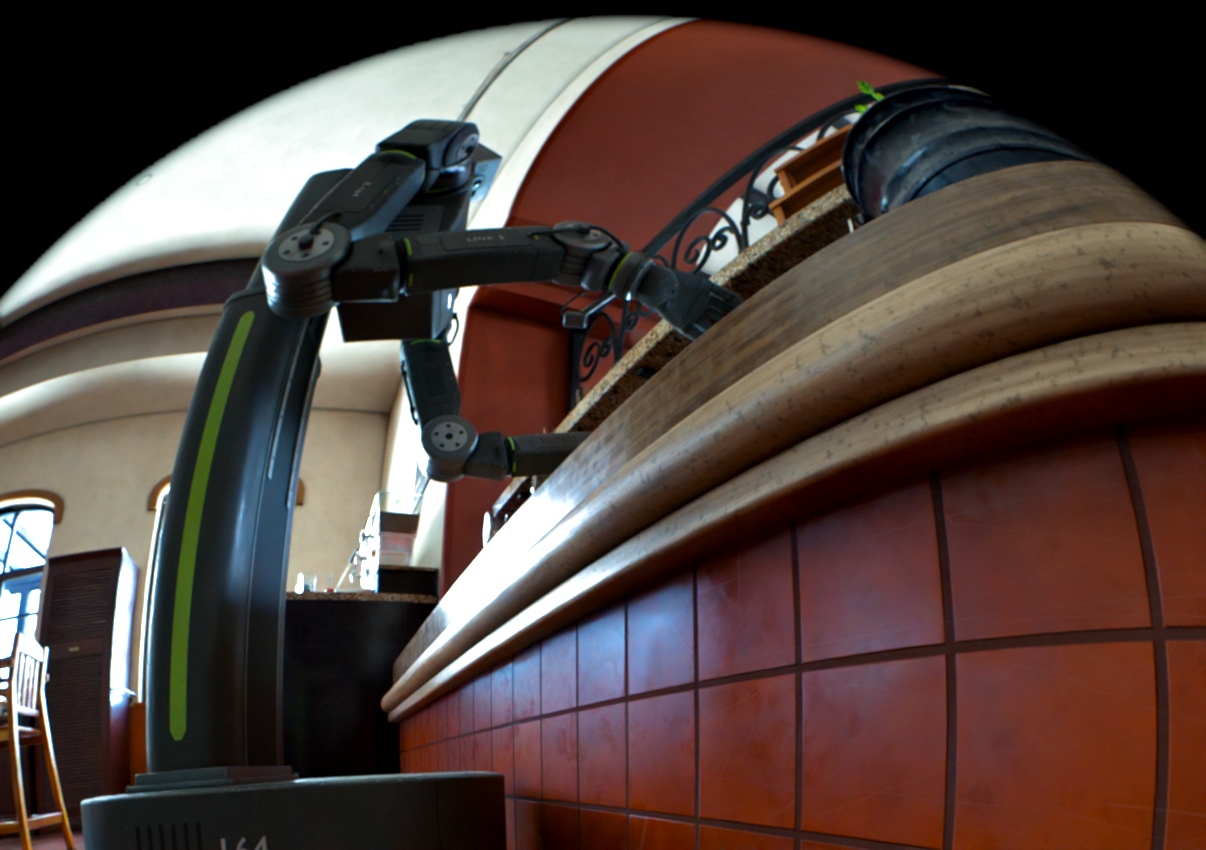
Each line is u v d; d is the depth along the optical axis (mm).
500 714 826
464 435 725
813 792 335
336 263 298
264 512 493
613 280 417
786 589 333
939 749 259
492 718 861
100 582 2881
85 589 2554
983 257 118
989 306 132
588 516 426
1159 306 73
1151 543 148
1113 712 180
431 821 440
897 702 277
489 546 777
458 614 943
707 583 398
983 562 220
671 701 453
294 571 3776
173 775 444
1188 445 115
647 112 803
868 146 175
